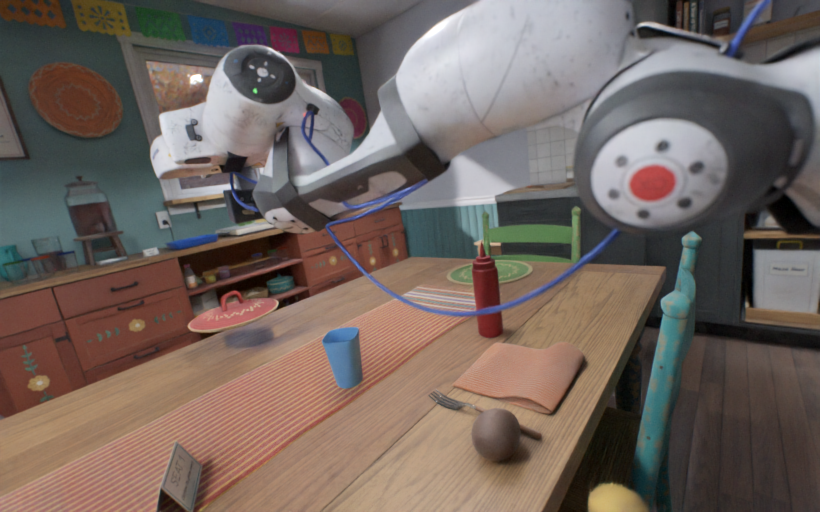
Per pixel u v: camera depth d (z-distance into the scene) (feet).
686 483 4.031
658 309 7.153
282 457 1.764
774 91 0.648
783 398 5.054
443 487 1.462
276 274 10.912
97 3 7.288
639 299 2.938
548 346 2.423
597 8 0.801
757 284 6.388
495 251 11.254
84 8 7.150
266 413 2.133
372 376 2.362
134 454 1.940
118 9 7.541
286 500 1.512
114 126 7.879
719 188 0.683
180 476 1.584
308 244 9.925
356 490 1.510
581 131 0.834
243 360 2.906
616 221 0.814
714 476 4.064
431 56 1.016
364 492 1.494
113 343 6.864
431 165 1.135
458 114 1.039
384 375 2.353
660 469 3.040
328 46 12.055
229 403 2.297
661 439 1.786
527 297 0.909
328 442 1.821
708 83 0.664
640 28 1.028
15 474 1.934
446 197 12.154
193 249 7.750
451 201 12.012
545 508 1.329
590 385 1.958
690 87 0.663
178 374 2.830
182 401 2.421
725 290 6.411
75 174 7.533
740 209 0.766
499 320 2.646
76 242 7.581
